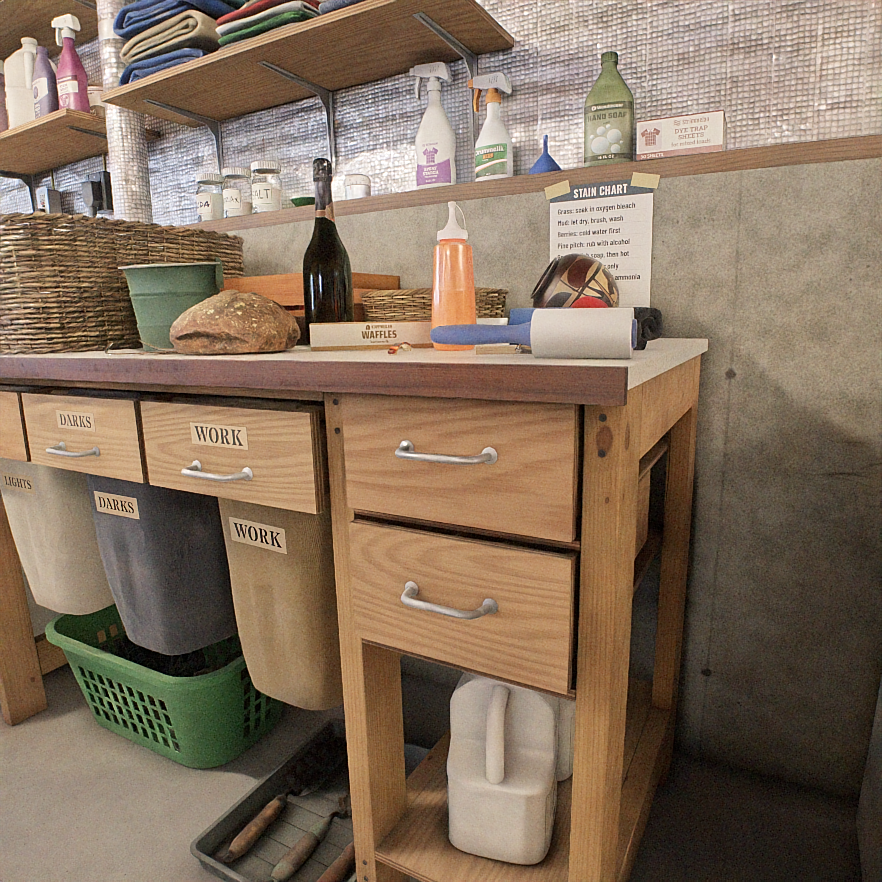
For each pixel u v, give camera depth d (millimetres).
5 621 1378
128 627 1149
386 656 847
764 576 1146
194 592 1107
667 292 1138
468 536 988
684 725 1276
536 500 614
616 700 664
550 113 1289
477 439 634
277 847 1069
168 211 1898
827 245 1000
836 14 1016
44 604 1305
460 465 649
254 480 805
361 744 828
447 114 1400
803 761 1169
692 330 1129
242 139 1702
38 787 1211
